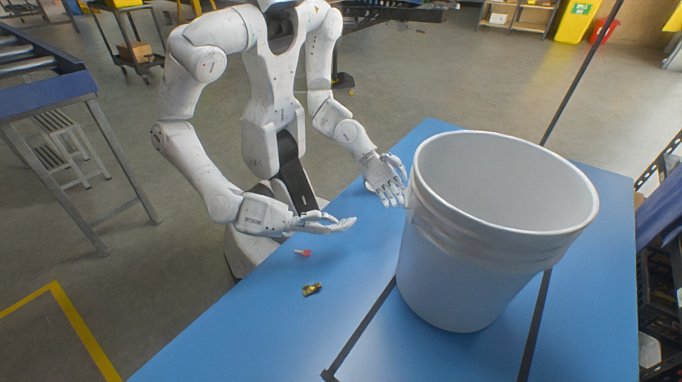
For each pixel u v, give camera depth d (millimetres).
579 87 3665
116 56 3869
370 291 750
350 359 628
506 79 3873
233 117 3025
